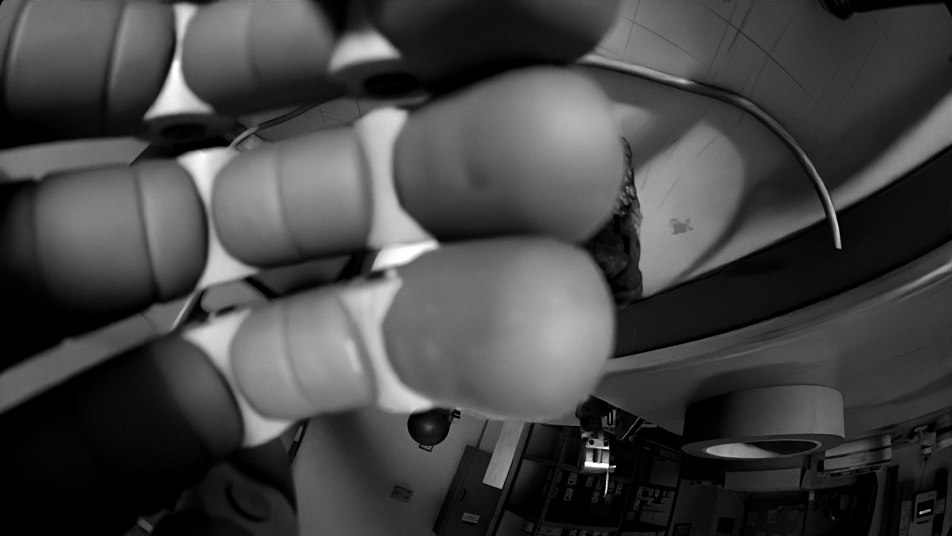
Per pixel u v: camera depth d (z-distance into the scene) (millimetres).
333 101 138
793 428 81
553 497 1848
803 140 65
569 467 1809
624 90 90
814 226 85
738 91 69
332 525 1411
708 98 77
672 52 71
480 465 1887
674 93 82
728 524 2665
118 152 146
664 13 62
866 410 78
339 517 1454
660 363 126
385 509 1603
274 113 156
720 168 94
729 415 113
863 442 398
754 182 90
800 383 89
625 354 157
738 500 2796
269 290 168
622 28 72
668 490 2154
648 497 2069
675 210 121
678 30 64
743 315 100
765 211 96
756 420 98
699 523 2817
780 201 89
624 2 65
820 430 72
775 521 2035
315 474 1508
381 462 1724
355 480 1604
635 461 2081
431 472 1836
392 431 1837
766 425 92
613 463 269
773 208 93
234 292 154
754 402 104
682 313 134
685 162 101
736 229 111
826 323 60
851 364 63
